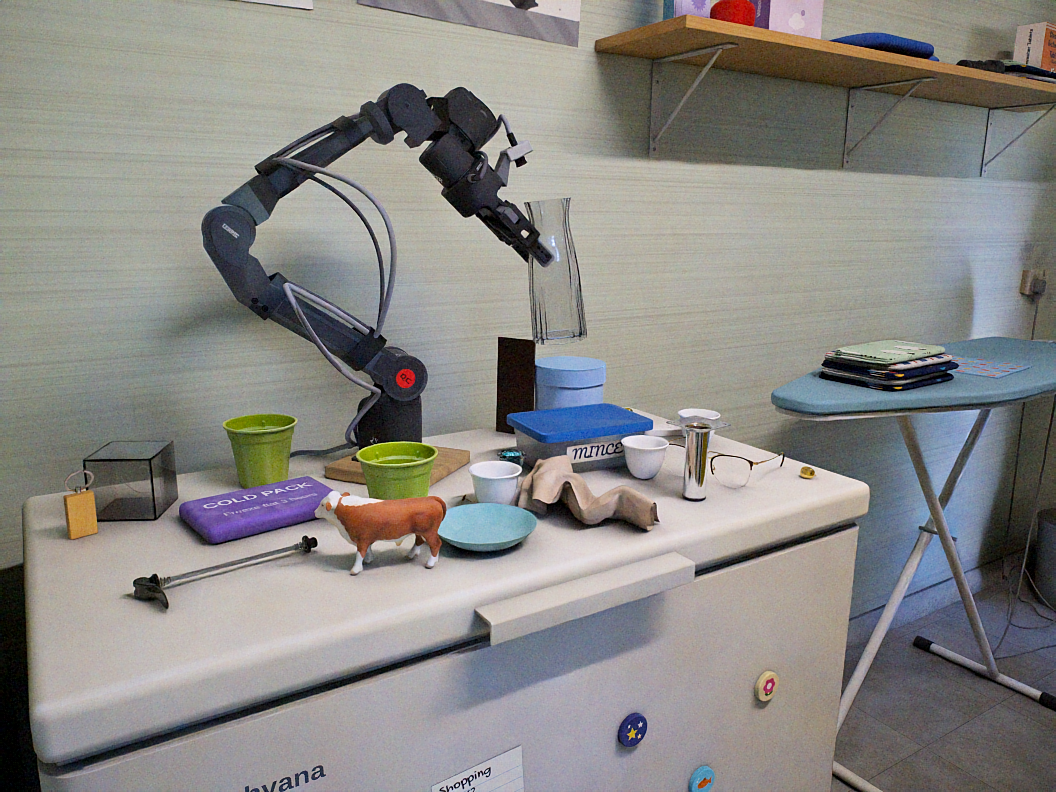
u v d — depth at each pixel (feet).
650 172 5.215
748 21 4.724
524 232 4.793
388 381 3.476
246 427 3.567
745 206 5.732
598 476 3.664
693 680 3.213
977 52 6.864
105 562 2.720
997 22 6.937
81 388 3.686
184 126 3.708
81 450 3.735
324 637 2.293
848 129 6.136
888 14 6.161
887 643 7.591
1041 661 7.301
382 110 3.304
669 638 3.088
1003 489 8.586
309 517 3.079
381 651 2.393
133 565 2.699
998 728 6.336
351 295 4.293
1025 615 8.147
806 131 5.921
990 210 7.431
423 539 2.714
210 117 3.760
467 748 2.657
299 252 4.102
